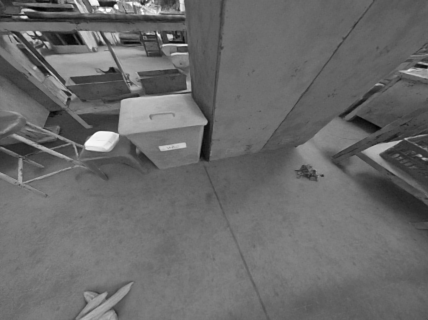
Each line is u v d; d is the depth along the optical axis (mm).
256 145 915
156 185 885
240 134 747
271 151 1129
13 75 1072
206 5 360
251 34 344
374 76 587
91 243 662
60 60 2648
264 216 773
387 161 842
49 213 749
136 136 587
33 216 737
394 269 630
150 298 545
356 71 538
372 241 705
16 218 727
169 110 649
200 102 717
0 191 826
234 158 1064
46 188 848
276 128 780
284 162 1052
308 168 1013
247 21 319
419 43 489
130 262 618
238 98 518
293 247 677
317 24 359
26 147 1076
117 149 754
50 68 1096
